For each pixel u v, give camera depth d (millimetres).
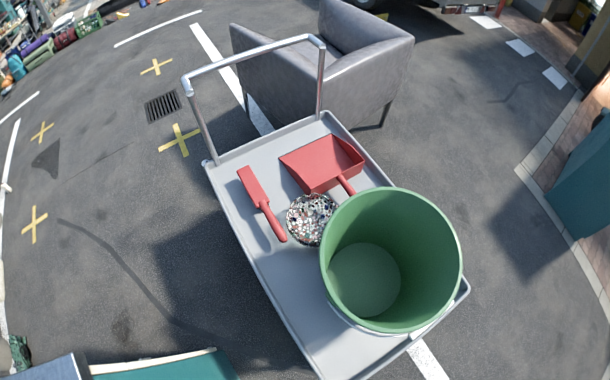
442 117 1862
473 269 1276
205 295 1215
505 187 1552
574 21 4525
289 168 851
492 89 2118
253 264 689
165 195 1494
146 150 1667
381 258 730
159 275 1251
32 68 2497
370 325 406
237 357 1066
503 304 1155
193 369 675
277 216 799
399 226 634
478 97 2029
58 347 951
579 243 1302
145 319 1124
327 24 1430
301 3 2842
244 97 1623
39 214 1381
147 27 2673
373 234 707
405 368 1032
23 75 2435
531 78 2346
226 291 1231
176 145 1686
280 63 1040
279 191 842
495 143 1755
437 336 1104
